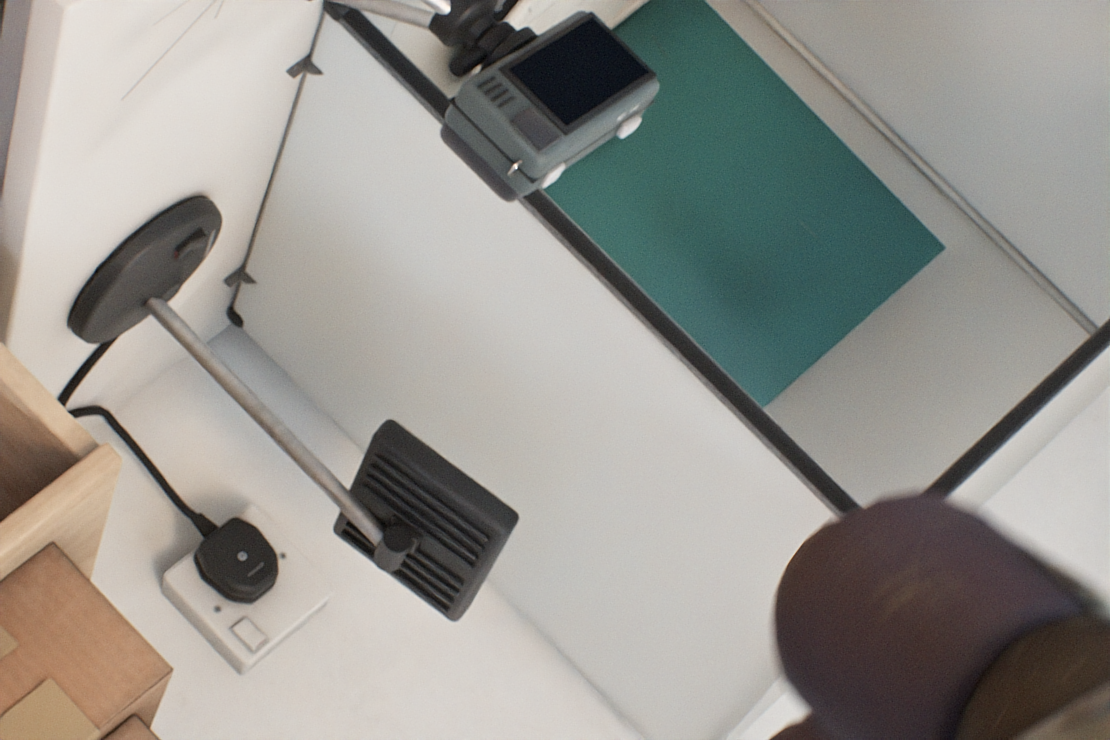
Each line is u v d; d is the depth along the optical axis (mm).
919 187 2392
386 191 1941
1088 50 2184
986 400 2324
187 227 1931
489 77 1673
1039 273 2372
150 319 2086
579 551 2051
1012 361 2343
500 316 1935
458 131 1684
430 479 1868
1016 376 2339
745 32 2418
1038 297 2374
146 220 1918
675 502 1916
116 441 2213
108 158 1780
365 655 2186
